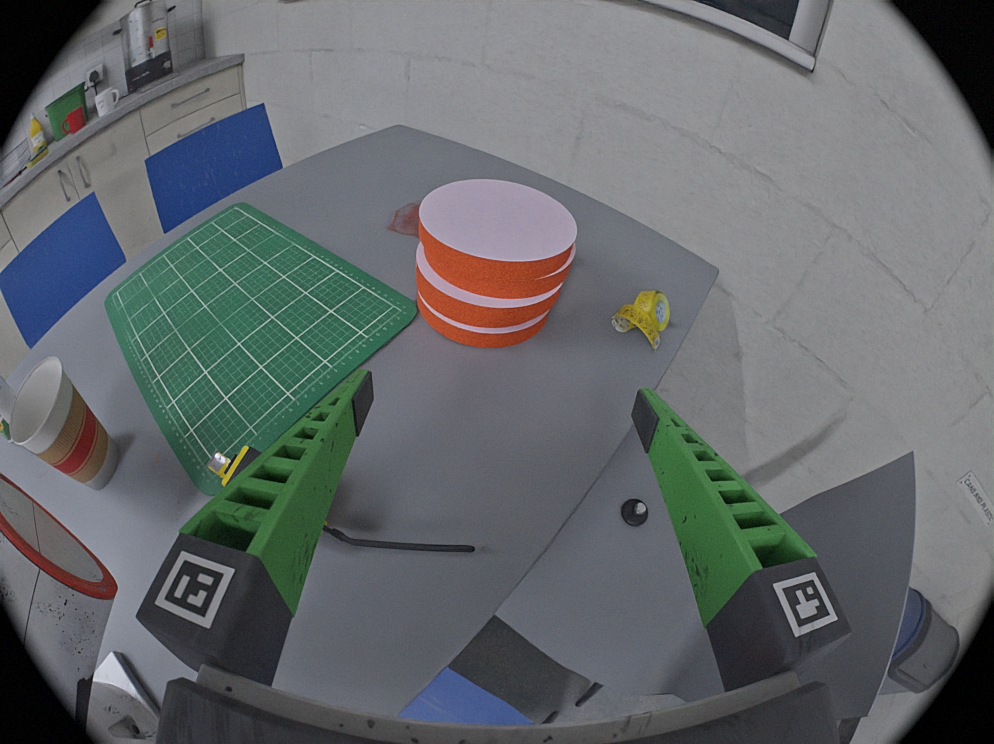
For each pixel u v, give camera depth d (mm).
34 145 576
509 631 862
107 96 659
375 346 403
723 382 744
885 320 429
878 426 519
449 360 407
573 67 537
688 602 544
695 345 742
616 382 414
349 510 305
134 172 956
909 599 447
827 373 563
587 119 593
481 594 278
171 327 386
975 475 342
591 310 475
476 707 417
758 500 82
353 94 865
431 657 244
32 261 418
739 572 66
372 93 829
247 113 741
